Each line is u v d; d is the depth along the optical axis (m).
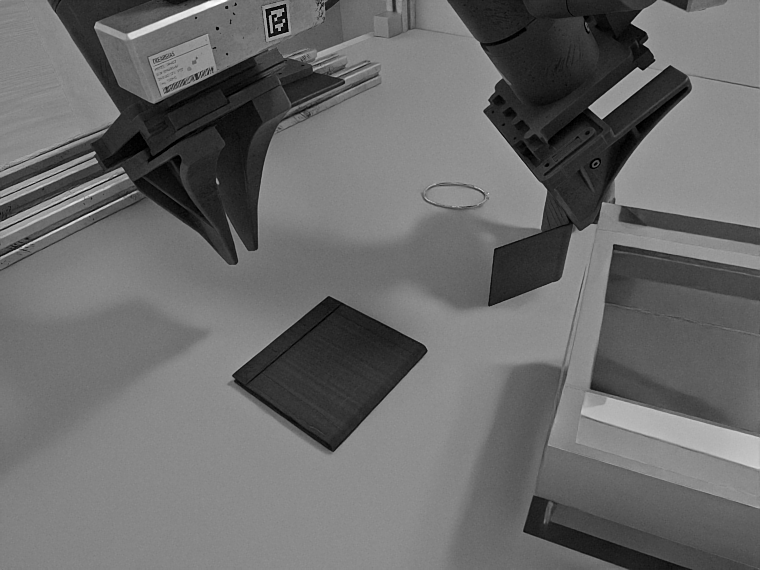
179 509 0.296
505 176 0.554
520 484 0.295
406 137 0.640
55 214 0.502
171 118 0.227
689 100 0.675
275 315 0.414
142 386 0.367
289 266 0.461
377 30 0.965
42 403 0.361
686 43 0.722
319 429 0.321
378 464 0.310
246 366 0.364
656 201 0.501
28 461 0.326
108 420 0.347
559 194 0.359
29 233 0.491
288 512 0.291
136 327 0.414
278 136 0.666
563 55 0.304
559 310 0.398
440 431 0.325
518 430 0.322
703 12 0.689
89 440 0.336
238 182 0.305
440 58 0.856
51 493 0.308
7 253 0.484
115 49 0.180
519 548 0.268
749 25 0.664
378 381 0.346
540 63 0.306
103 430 0.341
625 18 0.313
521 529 0.276
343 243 0.481
